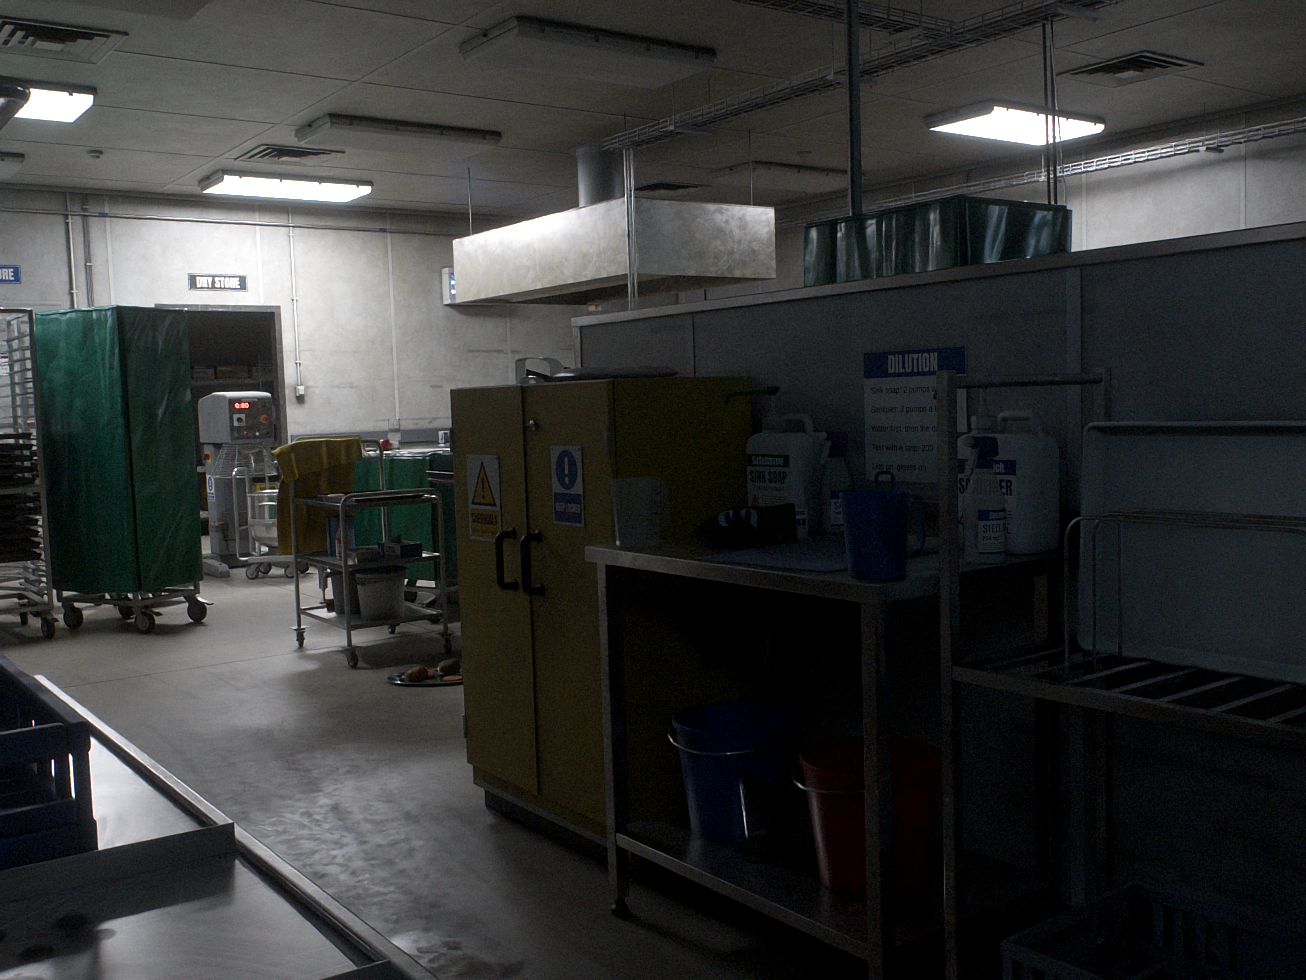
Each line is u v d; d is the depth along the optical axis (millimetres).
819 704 3155
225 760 4310
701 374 3437
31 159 8757
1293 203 8195
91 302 10007
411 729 4639
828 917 2373
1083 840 2553
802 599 3177
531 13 5856
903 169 10344
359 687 5367
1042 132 8588
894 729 2955
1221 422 1988
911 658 2895
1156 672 2396
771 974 2582
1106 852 2405
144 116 7612
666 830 2880
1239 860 2289
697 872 2638
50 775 916
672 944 2739
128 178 9579
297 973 644
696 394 3126
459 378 11969
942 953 2651
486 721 3574
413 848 3389
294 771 4151
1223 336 2241
